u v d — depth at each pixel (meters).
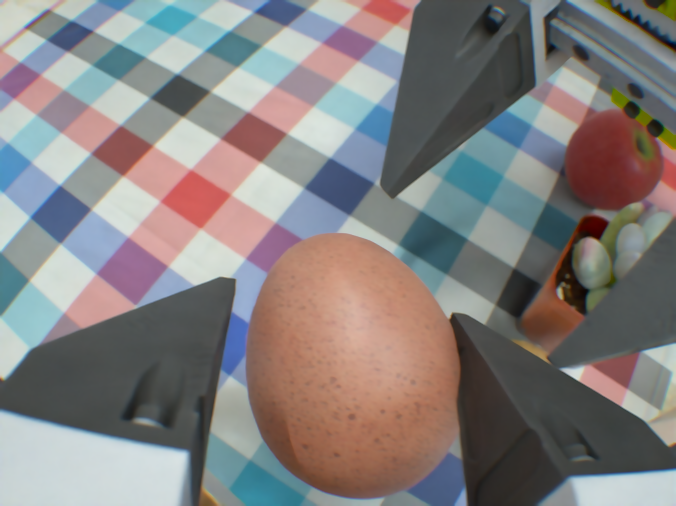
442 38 0.132
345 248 0.113
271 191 0.314
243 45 0.368
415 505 0.244
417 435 0.110
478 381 0.108
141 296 0.276
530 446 0.084
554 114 0.370
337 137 0.337
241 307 0.280
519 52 0.131
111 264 0.282
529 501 0.078
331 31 0.383
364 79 0.363
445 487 0.249
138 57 0.355
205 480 0.199
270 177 0.318
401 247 0.306
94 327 0.085
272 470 0.245
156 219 0.298
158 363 0.080
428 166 0.145
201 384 0.077
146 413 0.066
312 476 0.115
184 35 0.368
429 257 0.305
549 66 0.145
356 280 0.108
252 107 0.341
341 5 0.399
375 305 0.107
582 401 0.096
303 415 0.107
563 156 0.352
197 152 0.321
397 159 0.140
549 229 0.323
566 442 0.086
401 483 0.117
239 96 0.345
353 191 0.320
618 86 0.124
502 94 0.141
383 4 0.405
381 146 0.337
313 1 0.398
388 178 0.141
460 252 0.309
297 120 0.340
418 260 0.304
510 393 0.095
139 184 0.307
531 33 0.126
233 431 0.251
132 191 0.304
